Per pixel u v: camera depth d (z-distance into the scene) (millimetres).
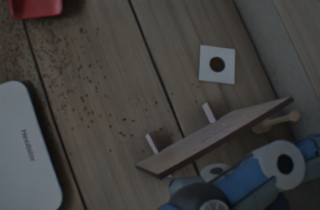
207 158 475
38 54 478
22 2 473
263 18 487
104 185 446
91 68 484
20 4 470
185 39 515
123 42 500
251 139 490
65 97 469
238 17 537
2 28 479
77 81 477
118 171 454
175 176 462
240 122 356
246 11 523
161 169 322
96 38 496
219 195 182
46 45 483
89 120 465
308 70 91
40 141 432
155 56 502
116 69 489
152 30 511
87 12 504
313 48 86
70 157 450
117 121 470
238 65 516
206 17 529
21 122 434
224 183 193
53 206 414
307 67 91
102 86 480
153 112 480
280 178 196
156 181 457
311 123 453
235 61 517
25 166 421
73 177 446
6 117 433
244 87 509
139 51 500
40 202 413
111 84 482
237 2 539
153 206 448
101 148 458
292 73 462
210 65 508
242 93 506
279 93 508
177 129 479
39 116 458
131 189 450
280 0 93
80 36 493
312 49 87
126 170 455
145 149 466
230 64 512
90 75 481
